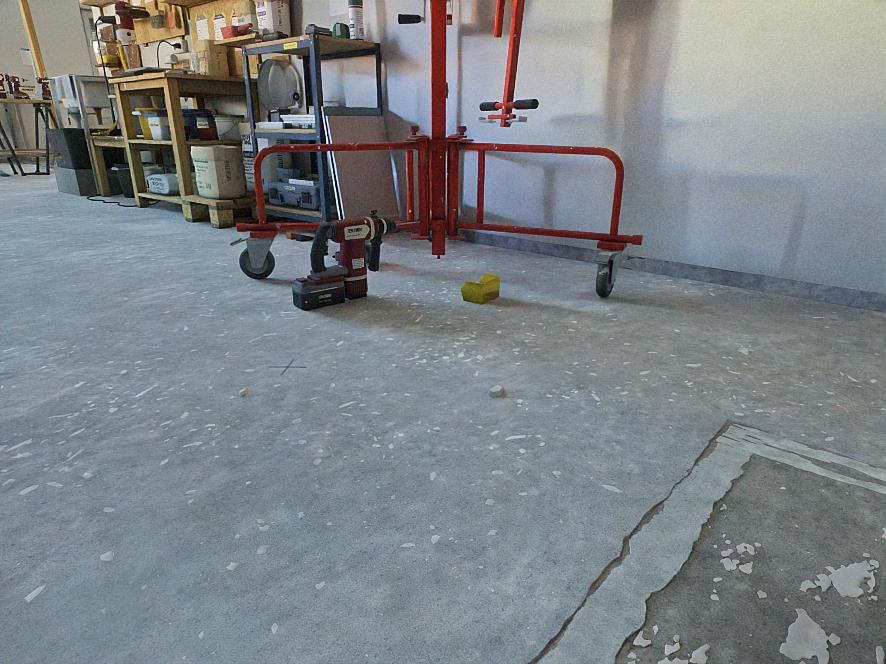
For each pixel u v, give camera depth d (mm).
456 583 694
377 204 2823
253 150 3002
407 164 1973
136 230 2993
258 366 1315
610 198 2181
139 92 3644
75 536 772
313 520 804
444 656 599
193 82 3215
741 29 1754
